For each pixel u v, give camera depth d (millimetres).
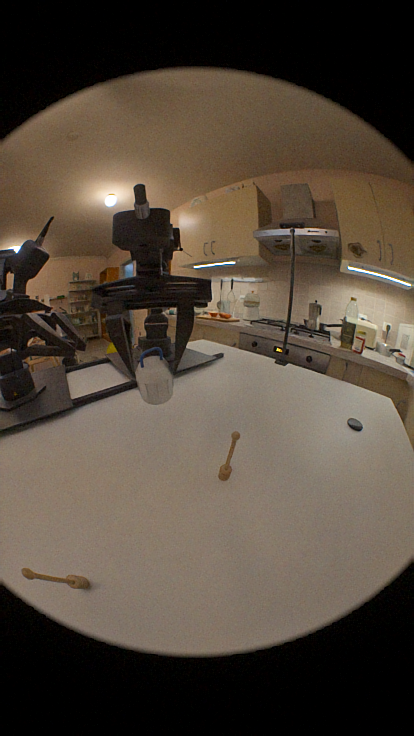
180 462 265
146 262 158
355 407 385
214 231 1242
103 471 222
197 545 125
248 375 629
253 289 1488
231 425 364
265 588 52
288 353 881
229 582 70
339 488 165
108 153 521
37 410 293
